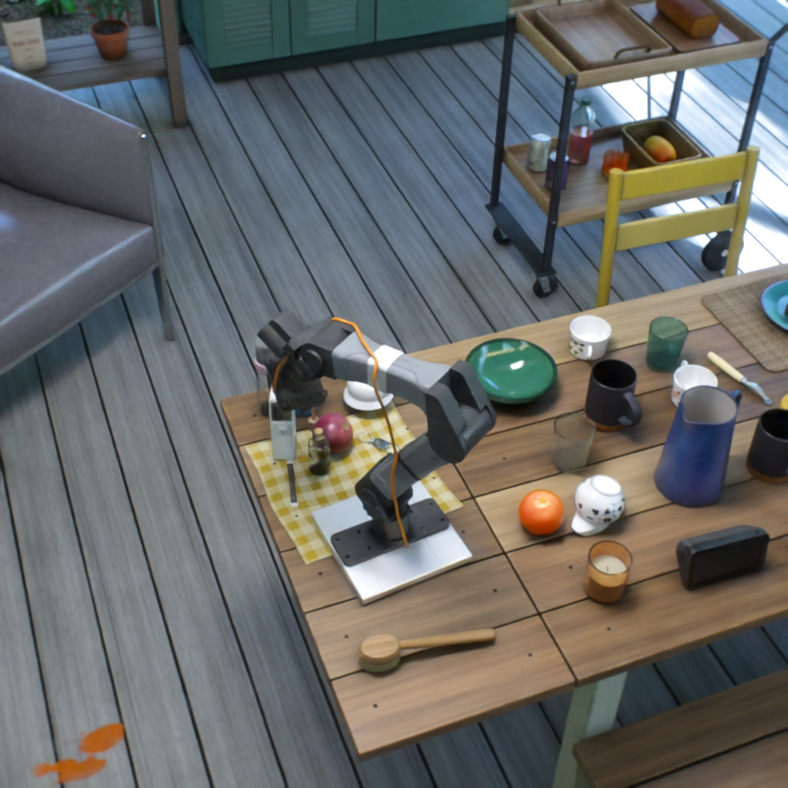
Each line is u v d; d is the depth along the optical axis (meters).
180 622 2.779
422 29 4.807
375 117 4.506
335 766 2.515
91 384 3.377
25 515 3.012
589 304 3.691
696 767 2.043
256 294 3.695
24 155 3.171
